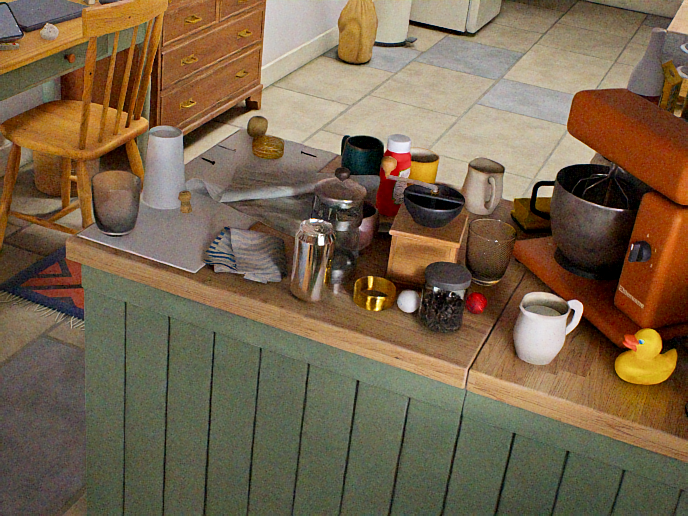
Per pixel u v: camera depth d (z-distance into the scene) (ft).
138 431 6.410
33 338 10.183
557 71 19.791
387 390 5.522
